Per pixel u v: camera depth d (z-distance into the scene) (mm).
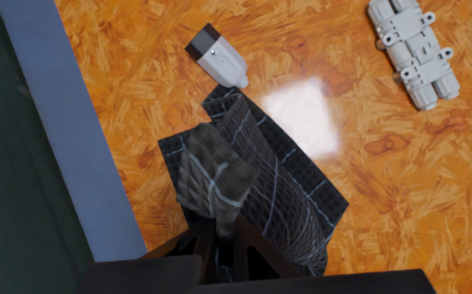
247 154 209
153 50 325
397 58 287
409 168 309
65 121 344
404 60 284
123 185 340
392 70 304
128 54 328
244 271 107
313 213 254
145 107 331
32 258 359
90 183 346
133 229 346
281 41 312
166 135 331
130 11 325
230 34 316
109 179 344
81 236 449
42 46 340
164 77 326
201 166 112
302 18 308
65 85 341
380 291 72
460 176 305
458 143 303
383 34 291
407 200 312
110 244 350
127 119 334
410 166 309
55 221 412
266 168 221
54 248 395
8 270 327
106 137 338
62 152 347
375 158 311
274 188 207
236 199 109
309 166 316
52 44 338
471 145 302
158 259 83
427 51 277
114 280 79
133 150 336
